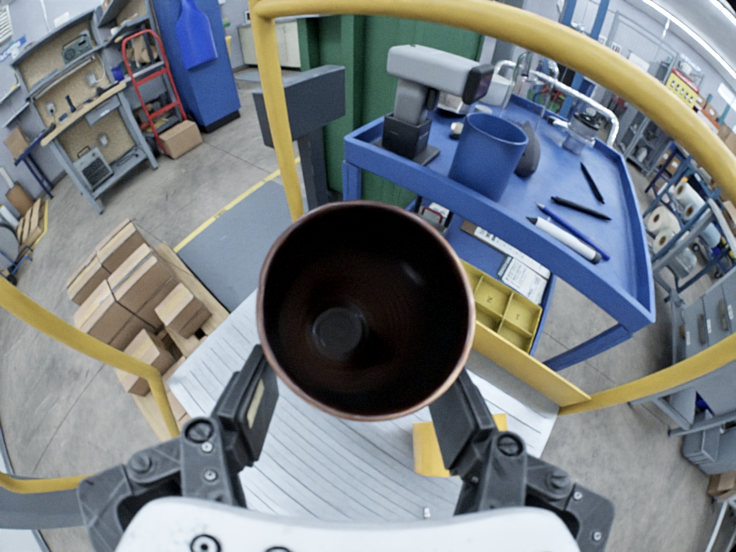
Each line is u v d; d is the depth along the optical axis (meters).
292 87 0.402
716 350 0.085
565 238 0.277
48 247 1.413
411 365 0.115
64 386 0.849
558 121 0.451
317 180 0.640
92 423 0.787
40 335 0.979
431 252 0.109
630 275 0.265
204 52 1.493
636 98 0.067
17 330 0.953
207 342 0.376
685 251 0.969
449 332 0.103
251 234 1.340
